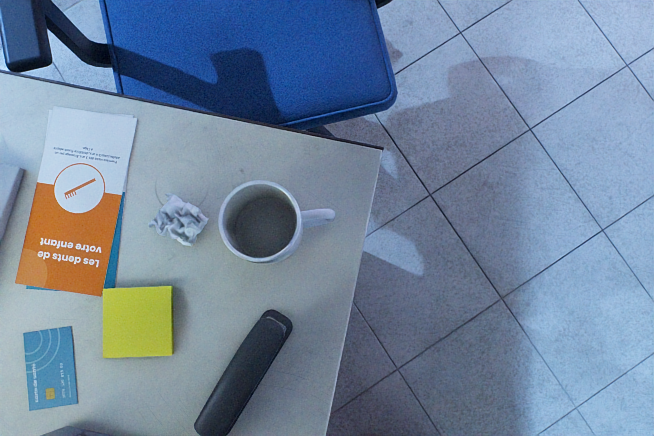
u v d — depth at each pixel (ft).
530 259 4.618
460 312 4.566
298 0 3.267
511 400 4.482
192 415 2.121
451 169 4.708
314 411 2.123
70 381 2.133
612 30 4.855
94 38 4.847
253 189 1.994
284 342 2.133
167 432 2.114
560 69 4.813
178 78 3.224
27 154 2.243
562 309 4.569
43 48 2.544
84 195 2.214
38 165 2.237
